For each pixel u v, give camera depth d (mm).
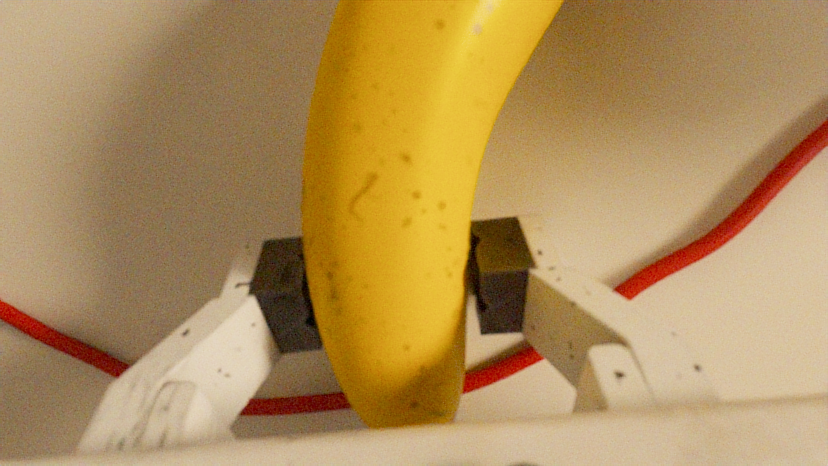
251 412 107
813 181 96
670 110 99
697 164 98
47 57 119
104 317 116
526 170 103
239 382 81
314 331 87
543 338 82
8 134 120
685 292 99
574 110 102
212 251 113
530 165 103
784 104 96
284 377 110
